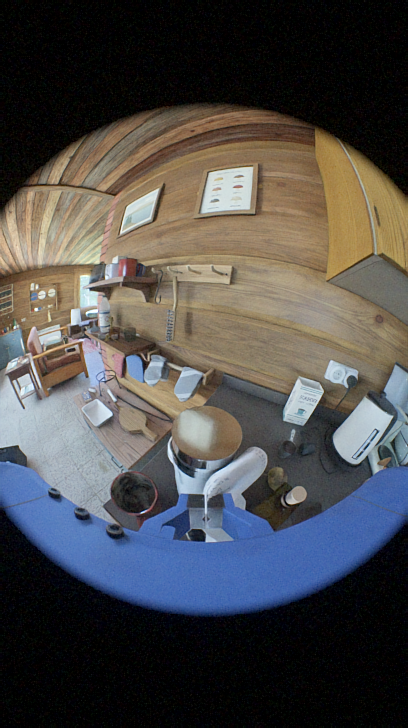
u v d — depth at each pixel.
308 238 0.302
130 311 0.794
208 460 0.097
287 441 0.337
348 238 0.139
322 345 0.408
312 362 0.443
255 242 0.393
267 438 0.379
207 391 0.703
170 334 0.605
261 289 0.450
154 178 0.394
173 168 0.329
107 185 0.360
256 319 0.503
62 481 0.473
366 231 0.071
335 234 0.201
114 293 0.832
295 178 0.188
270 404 0.532
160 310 0.681
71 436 0.904
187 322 0.631
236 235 0.410
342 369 0.356
